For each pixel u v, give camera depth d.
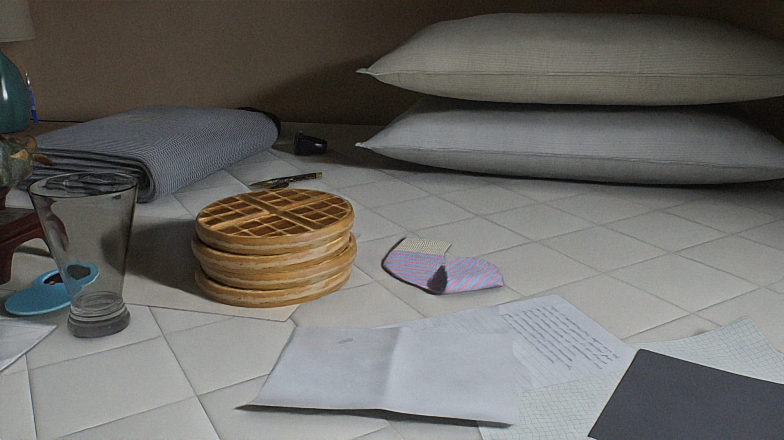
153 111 1.311
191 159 1.090
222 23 1.675
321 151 1.300
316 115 1.691
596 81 1.002
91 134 1.113
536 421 0.513
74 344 0.636
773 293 0.718
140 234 0.910
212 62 1.716
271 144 1.338
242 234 0.696
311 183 1.135
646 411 0.522
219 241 0.695
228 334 0.650
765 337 0.631
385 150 1.145
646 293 0.722
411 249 0.838
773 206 0.989
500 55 1.020
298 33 1.634
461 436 0.500
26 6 1.676
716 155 1.001
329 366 0.592
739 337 0.609
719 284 0.741
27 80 1.808
